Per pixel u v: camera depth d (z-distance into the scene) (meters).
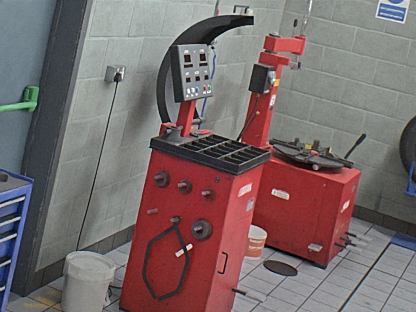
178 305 4.354
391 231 7.094
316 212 5.822
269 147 6.341
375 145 7.213
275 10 7.347
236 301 4.932
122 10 4.716
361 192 7.250
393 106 7.163
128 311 4.470
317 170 5.957
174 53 4.450
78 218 4.793
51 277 4.640
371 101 7.236
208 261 4.296
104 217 5.103
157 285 4.404
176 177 4.380
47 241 4.524
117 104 4.922
